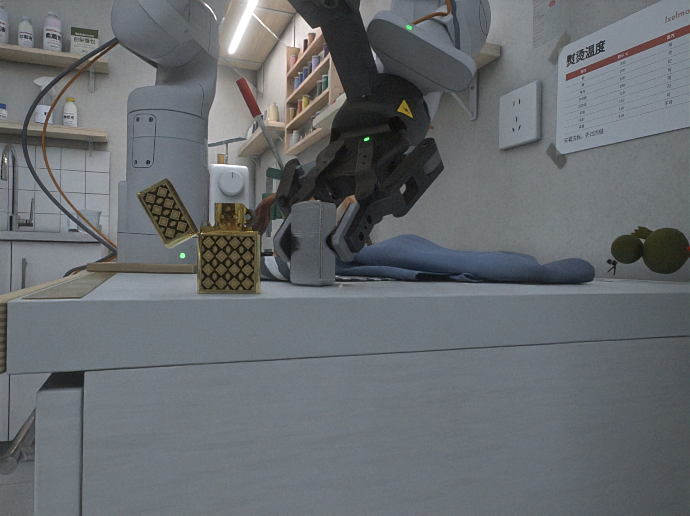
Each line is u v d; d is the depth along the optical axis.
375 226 1.281
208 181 1.511
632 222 0.610
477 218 0.892
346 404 0.261
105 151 2.390
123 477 0.223
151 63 0.659
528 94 0.765
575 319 0.315
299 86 1.745
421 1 0.525
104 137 2.291
